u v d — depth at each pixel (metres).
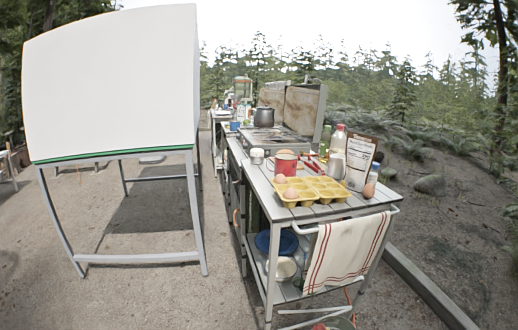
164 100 0.861
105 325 0.805
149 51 0.754
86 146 0.809
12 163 2.419
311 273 0.597
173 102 0.877
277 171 0.791
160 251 1.503
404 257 1.354
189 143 0.969
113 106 0.793
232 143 1.470
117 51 0.703
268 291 0.664
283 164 0.768
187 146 0.977
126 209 2.011
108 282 1.109
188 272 1.343
